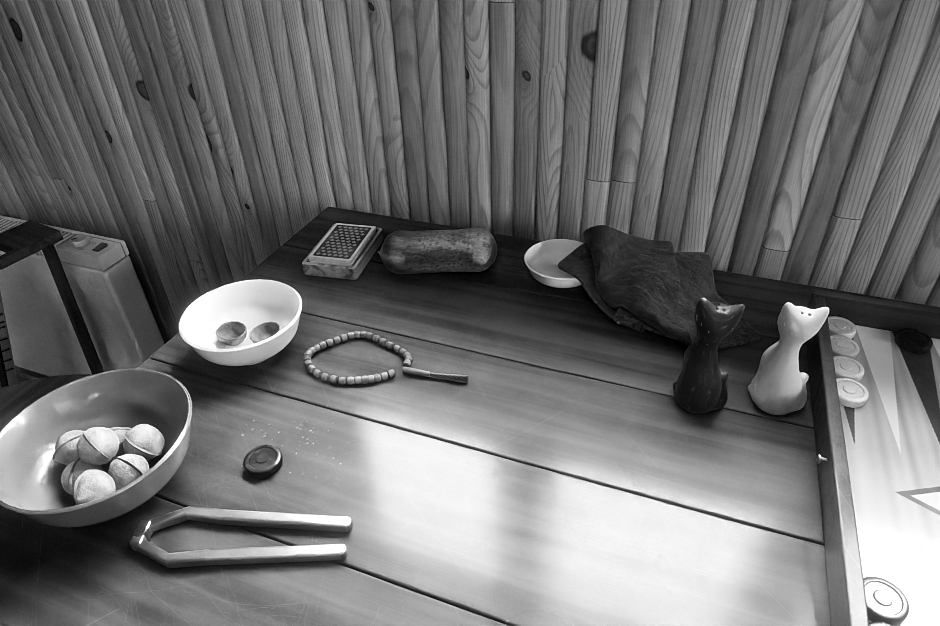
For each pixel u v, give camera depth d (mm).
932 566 454
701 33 667
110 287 1177
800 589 451
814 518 498
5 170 1254
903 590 441
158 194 1122
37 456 537
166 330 1360
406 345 687
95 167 1143
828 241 742
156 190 1118
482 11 738
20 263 1244
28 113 1127
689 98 708
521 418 595
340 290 776
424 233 780
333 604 455
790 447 556
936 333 654
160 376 568
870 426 564
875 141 664
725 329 543
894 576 449
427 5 757
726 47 666
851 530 447
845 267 756
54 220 1282
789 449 554
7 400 898
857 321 676
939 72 609
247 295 713
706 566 468
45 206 1267
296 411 612
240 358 625
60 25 984
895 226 707
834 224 728
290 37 849
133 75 987
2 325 1032
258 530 506
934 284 729
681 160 751
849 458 536
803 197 725
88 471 505
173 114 1002
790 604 443
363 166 927
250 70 902
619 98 741
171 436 564
